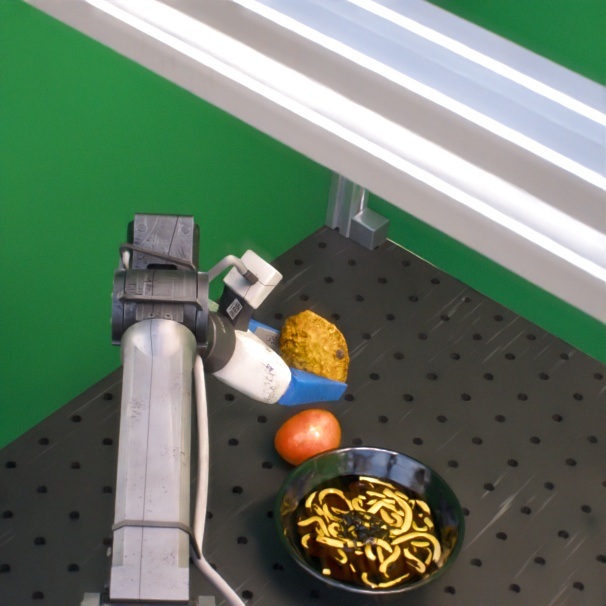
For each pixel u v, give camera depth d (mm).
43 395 1534
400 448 1580
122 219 1489
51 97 1292
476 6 1585
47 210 1374
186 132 1504
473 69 361
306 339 1250
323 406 1620
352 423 1603
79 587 1387
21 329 1438
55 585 1386
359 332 1724
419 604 1414
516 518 1516
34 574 1393
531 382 1685
